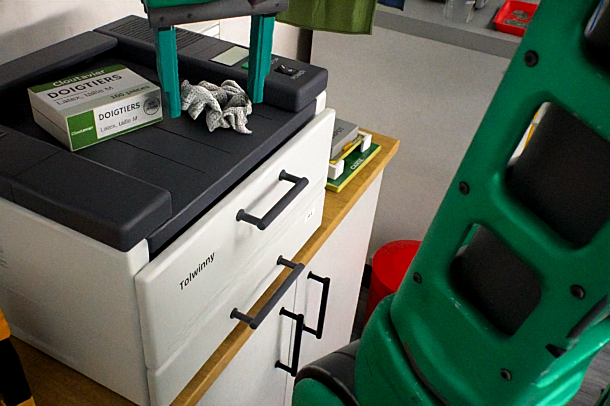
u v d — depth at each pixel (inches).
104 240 18.82
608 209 8.34
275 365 37.61
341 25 47.02
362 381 14.14
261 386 36.48
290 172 27.26
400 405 12.99
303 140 27.39
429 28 54.60
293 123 27.21
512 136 8.56
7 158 20.60
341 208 36.60
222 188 23.06
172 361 22.91
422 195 64.61
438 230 10.52
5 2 30.11
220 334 26.37
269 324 33.66
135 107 24.52
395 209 67.32
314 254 34.17
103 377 24.19
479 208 9.51
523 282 9.88
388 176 65.40
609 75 7.24
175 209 20.92
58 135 23.64
